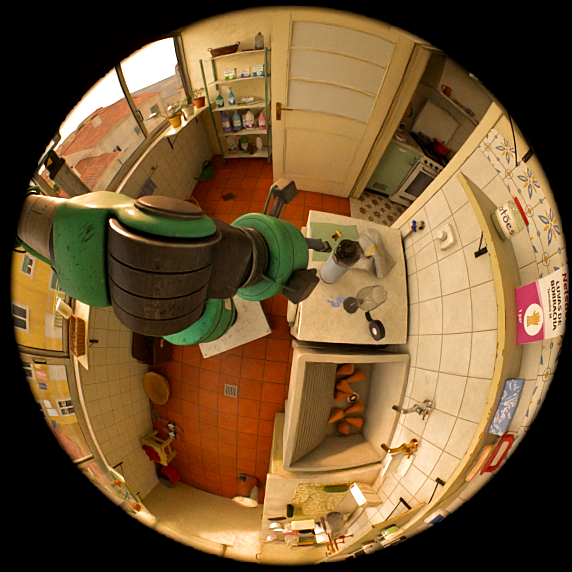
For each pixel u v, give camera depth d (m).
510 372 0.093
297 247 0.185
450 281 0.471
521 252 0.139
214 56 0.409
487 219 0.167
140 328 0.080
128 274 0.063
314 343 1.212
